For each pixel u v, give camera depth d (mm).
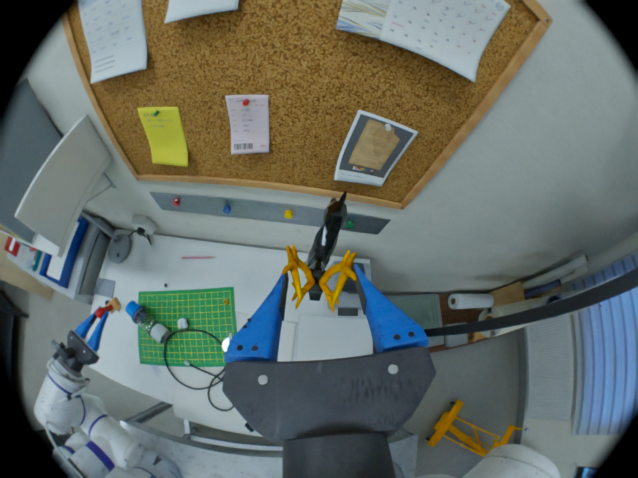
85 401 151
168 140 311
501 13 89
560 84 137
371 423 66
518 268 1120
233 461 393
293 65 220
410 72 219
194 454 362
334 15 152
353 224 641
